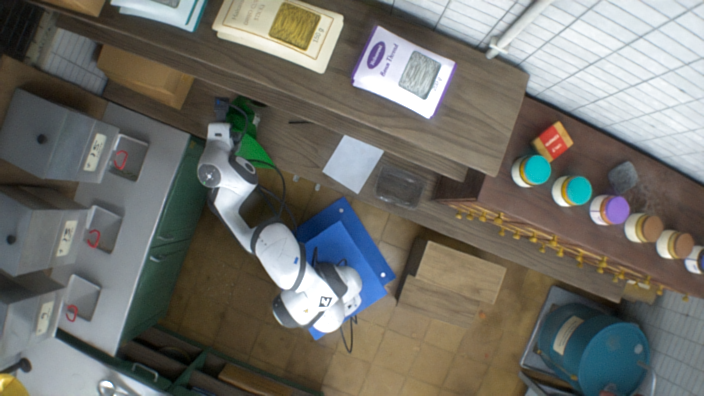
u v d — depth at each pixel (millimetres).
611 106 1136
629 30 774
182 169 2121
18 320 1457
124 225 2016
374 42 1070
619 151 1299
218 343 2798
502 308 2802
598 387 2202
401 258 2810
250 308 2803
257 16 1055
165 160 2022
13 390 1690
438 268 2368
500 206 1295
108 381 1922
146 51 1469
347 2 1149
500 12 944
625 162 1298
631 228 1244
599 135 1300
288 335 2800
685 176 1342
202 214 2815
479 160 1140
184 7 1062
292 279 1426
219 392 2375
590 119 1292
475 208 1612
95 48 1830
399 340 2799
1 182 1460
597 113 1225
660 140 1181
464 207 1740
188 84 1971
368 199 1998
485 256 2810
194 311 2803
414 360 2796
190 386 2376
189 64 1468
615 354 2206
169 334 2706
